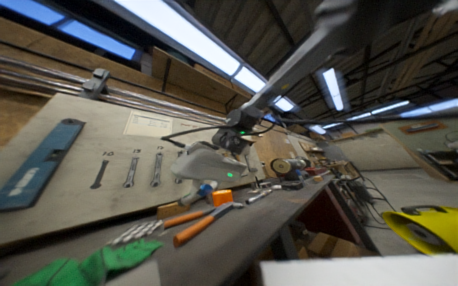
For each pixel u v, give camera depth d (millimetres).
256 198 450
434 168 2510
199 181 196
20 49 575
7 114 449
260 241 200
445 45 2453
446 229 689
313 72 2507
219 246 201
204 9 1278
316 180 724
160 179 501
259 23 1489
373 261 142
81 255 228
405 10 110
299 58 148
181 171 152
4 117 441
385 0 101
